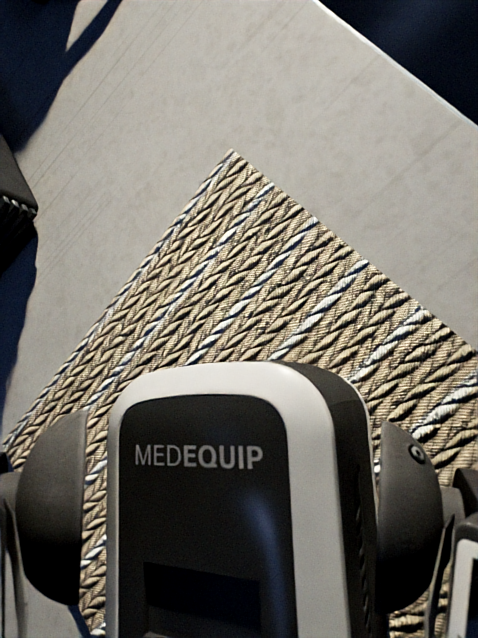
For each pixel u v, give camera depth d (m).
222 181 0.173
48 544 0.074
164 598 0.097
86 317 0.202
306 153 0.159
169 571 0.097
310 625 0.080
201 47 0.191
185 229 0.178
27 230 0.232
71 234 0.215
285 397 0.089
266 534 0.086
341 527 0.085
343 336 0.141
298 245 0.153
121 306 0.189
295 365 0.101
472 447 0.120
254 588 0.087
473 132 0.133
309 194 0.156
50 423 0.200
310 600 0.081
